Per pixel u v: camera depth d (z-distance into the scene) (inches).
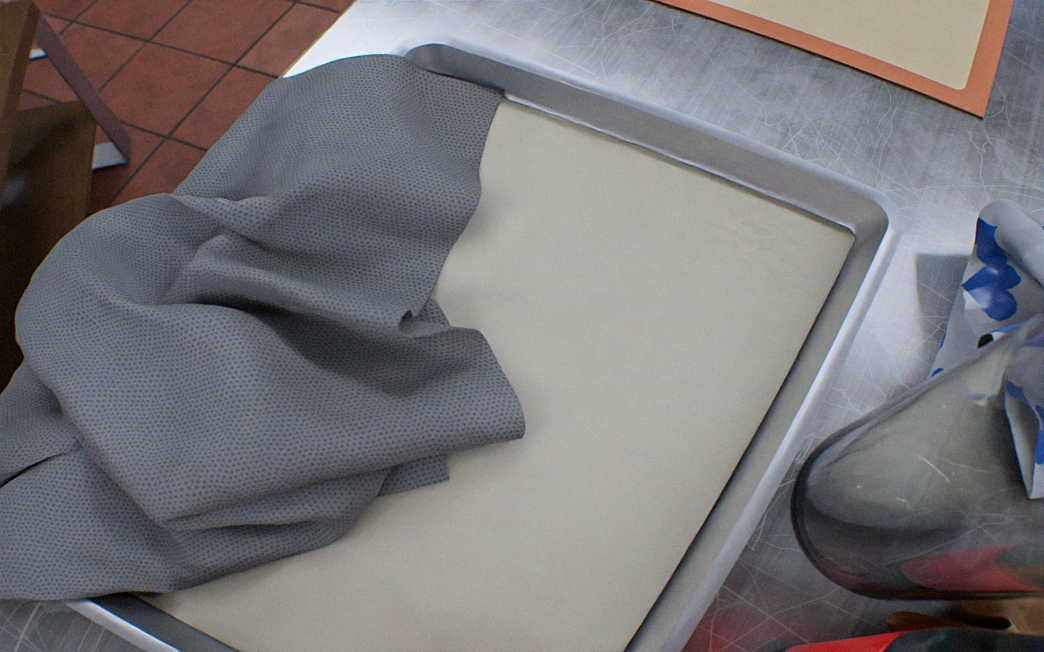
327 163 13.90
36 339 12.95
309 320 13.79
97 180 55.83
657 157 15.57
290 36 60.71
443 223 14.39
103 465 12.28
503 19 17.07
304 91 15.60
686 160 15.57
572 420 13.69
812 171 14.65
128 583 11.92
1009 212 13.64
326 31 16.93
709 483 13.33
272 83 16.36
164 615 12.34
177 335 12.64
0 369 43.82
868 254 14.35
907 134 16.21
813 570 13.00
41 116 50.37
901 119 16.35
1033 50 17.34
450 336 13.76
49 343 12.88
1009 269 14.42
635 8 17.28
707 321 14.36
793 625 12.66
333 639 12.30
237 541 12.38
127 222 14.72
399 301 14.00
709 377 13.99
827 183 14.62
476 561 12.82
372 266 14.56
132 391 12.51
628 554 12.89
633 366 14.04
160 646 11.43
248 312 13.28
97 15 61.97
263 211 13.56
